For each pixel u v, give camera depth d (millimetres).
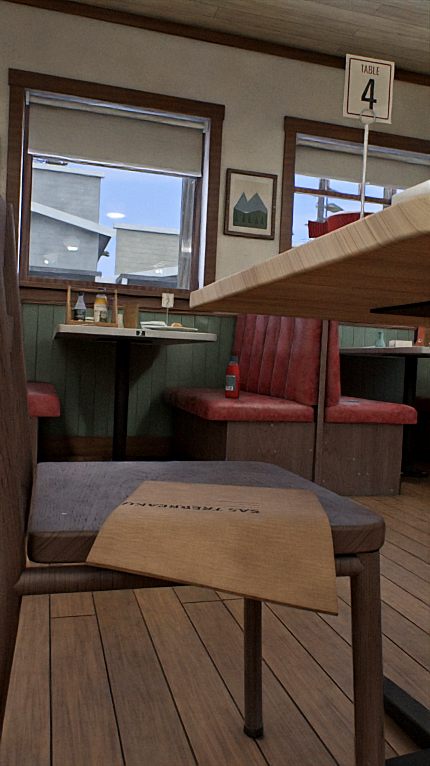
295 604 502
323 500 718
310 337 2834
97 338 3136
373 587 618
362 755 624
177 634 1358
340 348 3799
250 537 563
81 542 543
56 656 1233
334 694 1139
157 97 3768
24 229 3695
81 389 3729
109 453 3783
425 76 4286
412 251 493
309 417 2836
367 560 617
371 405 2957
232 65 3912
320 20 3681
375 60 688
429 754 904
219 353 3967
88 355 3732
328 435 2878
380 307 941
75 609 1467
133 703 1078
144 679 1161
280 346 3079
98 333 2556
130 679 1159
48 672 1170
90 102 3725
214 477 830
